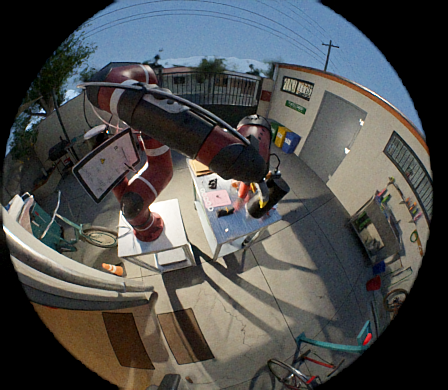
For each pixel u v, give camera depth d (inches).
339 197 86.95
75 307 6.73
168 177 20.86
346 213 77.50
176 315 35.58
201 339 29.25
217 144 7.41
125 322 27.32
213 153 7.72
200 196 35.64
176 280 46.21
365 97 32.73
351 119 54.95
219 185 38.99
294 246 59.78
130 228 25.79
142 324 29.39
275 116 139.50
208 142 7.33
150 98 5.99
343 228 67.35
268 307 39.60
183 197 76.28
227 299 42.60
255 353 23.98
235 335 31.21
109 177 13.40
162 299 39.49
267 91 119.37
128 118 6.47
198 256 54.72
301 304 38.39
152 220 24.76
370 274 37.23
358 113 46.18
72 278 9.13
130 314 30.88
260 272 51.01
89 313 22.21
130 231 25.89
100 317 23.82
